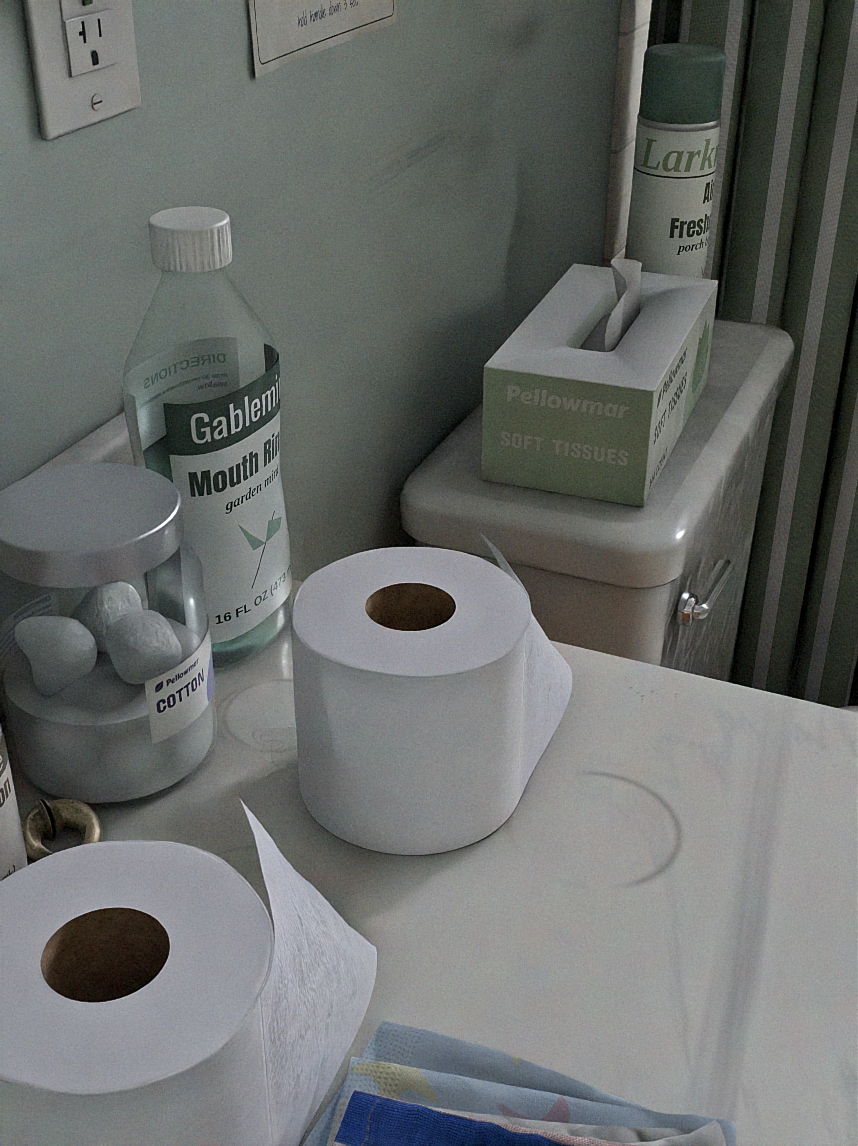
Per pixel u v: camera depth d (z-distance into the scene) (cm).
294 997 39.8
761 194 127.0
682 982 47.6
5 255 57.1
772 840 53.8
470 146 101.3
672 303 101.9
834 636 145.9
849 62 118.9
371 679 49.1
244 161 72.8
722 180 128.6
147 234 66.1
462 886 51.6
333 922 46.5
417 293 97.9
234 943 37.9
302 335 83.0
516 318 119.1
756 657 151.2
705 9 121.4
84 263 62.1
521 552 92.5
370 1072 42.7
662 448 95.6
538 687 55.6
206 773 57.2
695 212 110.6
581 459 92.6
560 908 50.6
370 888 51.5
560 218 124.6
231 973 37.0
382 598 54.0
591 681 62.8
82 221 61.3
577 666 63.9
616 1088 43.9
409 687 48.9
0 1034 35.3
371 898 51.1
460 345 108.0
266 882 40.6
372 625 51.5
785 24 119.6
